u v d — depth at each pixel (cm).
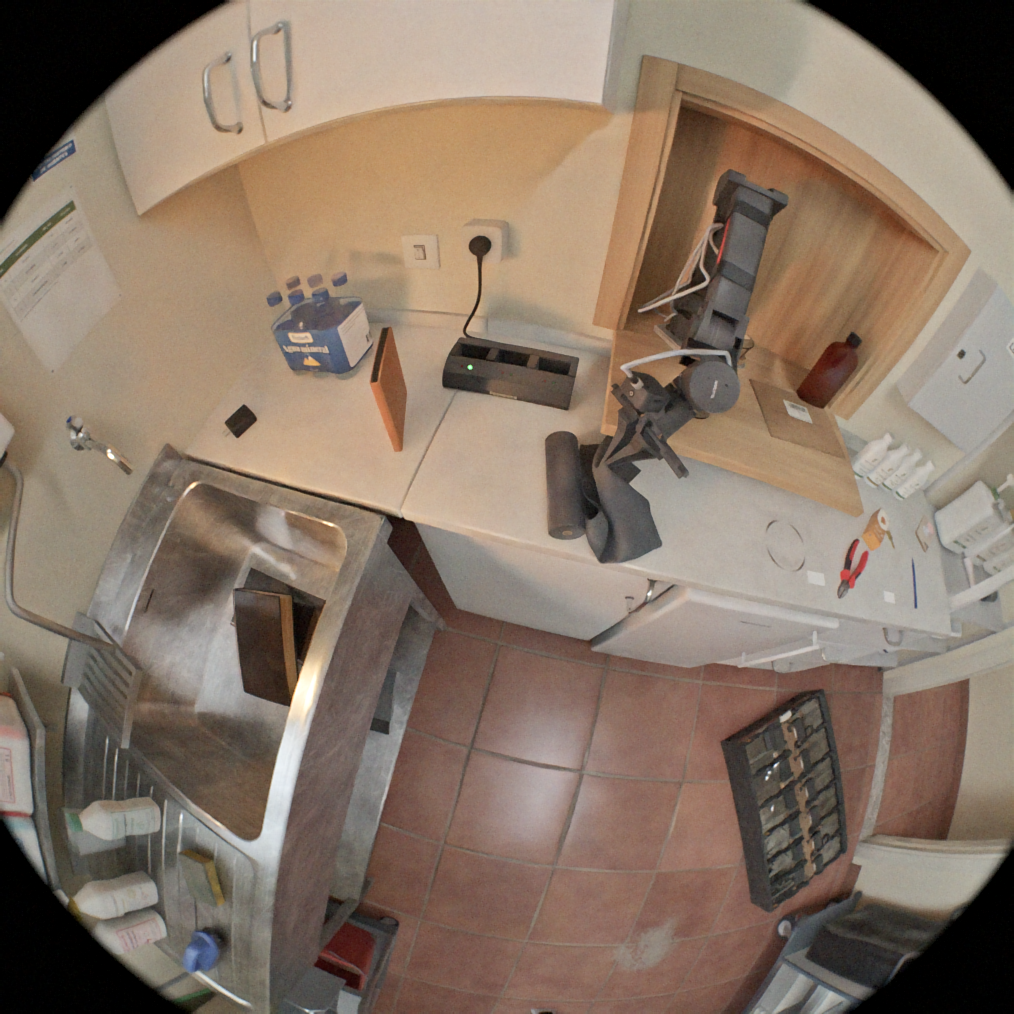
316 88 14.5
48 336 17.1
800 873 68.3
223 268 52.1
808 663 99.3
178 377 52.9
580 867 92.2
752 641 76.4
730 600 59.6
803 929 47.0
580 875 90.3
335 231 57.5
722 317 37.1
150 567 48.5
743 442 56.8
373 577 57.1
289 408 66.0
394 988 52.7
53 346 19.1
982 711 74.0
